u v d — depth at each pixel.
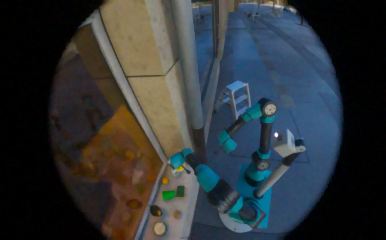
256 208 0.699
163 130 0.965
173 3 0.511
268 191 1.005
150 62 0.593
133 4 0.424
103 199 1.622
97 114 0.604
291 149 0.480
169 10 0.595
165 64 0.621
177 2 0.503
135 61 0.603
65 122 0.451
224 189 0.482
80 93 0.508
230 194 0.469
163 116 0.850
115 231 1.480
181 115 0.902
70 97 0.465
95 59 0.558
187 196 1.064
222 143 0.948
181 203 1.028
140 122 0.851
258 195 0.960
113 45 0.561
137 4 0.423
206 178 0.551
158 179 1.142
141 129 0.910
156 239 0.848
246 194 1.016
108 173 2.138
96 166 1.979
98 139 2.013
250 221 0.667
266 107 0.778
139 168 2.167
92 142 1.903
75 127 0.496
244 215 0.603
